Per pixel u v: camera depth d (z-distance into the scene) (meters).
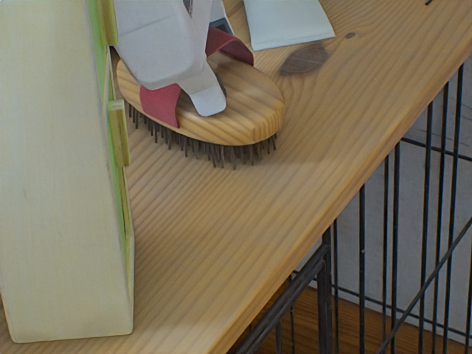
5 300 0.675
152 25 0.693
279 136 0.826
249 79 0.808
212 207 0.775
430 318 1.301
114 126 0.675
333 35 0.912
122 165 0.691
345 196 0.789
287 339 1.411
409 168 1.203
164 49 0.698
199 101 0.771
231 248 0.745
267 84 0.803
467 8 0.931
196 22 0.728
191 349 0.685
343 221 1.290
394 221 0.921
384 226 1.231
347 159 0.803
